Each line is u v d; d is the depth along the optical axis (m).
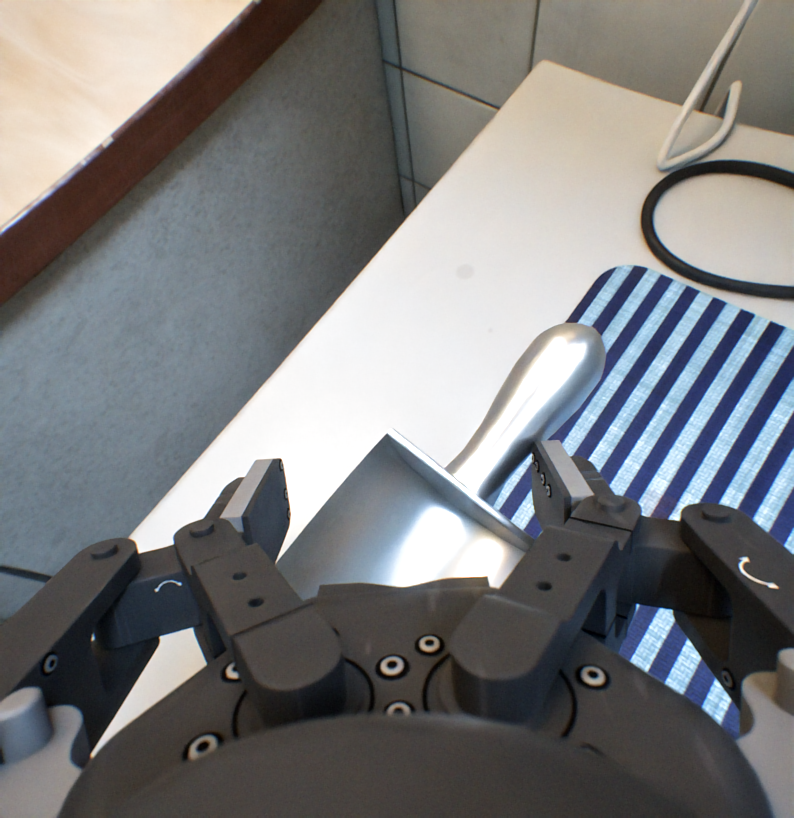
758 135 0.423
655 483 0.333
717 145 0.421
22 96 0.440
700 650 0.118
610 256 0.398
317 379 0.385
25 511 0.556
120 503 0.658
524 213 0.420
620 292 0.384
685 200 0.409
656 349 0.365
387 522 0.177
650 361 0.363
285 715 0.076
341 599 0.105
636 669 0.086
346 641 0.095
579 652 0.089
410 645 0.093
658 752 0.073
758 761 0.080
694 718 0.077
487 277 0.402
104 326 0.518
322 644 0.082
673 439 0.342
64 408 0.529
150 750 0.079
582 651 0.089
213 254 0.578
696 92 0.400
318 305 0.776
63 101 0.436
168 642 0.329
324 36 0.556
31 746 0.089
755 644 0.099
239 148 0.539
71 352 0.505
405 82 0.649
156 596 0.125
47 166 0.413
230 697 0.086
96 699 0.110
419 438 0.361
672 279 0.384
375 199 0.759
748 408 0.345
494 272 0.403
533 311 0.388
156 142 0.447
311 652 0.081
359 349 0.390
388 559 0.178
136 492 0.670
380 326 0.396
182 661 0.324
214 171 0.529
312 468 0.360
